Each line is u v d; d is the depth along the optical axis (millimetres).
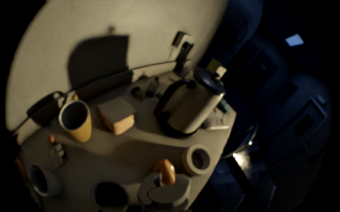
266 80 3236
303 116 1033
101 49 255
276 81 2927
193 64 923
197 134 460
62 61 167
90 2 102
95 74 308
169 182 245
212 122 504
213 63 600
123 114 325
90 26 165
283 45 1811
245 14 700
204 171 321
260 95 3694
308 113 861
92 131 290
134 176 269
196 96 298
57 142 201
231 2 403
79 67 234
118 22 219
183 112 340
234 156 633
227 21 634
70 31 127
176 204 104
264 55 2849
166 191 126
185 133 401
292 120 1416
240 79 4033
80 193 159
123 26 244
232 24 745
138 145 334
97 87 340
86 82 297
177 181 159
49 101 192
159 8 260
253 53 2274
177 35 459
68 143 225
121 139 321
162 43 442
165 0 238
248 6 551
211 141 468
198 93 292
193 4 316
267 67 2981
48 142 178
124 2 169
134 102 428
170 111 371
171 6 277
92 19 152
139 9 222
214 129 516
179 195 116
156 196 112
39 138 156
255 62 3268
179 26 409
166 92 271
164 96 279
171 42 478
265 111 3118
